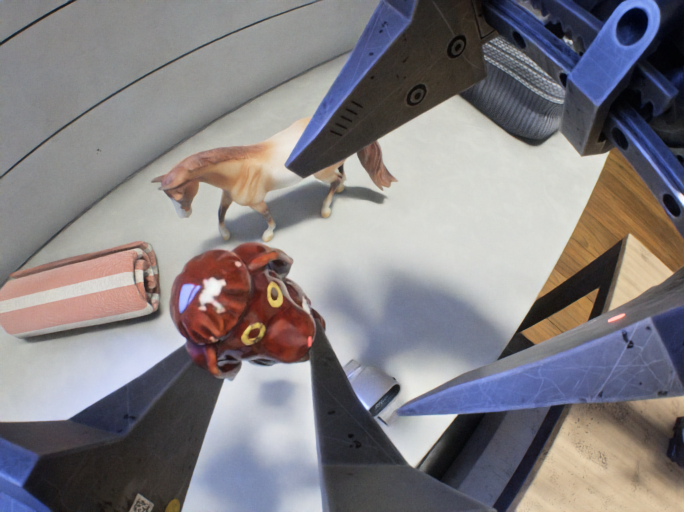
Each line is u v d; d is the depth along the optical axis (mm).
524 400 56
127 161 390
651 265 367
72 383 278
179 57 351
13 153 253
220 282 60
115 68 294
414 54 88
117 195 392
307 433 281
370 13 534
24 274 283
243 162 261
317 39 496
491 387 60
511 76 420
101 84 294
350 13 501
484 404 61
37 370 278
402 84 96
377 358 318
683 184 50
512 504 245
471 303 350
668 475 235
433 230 391
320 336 97
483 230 396
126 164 391
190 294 58
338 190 404
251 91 477
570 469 250
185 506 239
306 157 102
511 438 529
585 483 242
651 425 265
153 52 317
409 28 79
